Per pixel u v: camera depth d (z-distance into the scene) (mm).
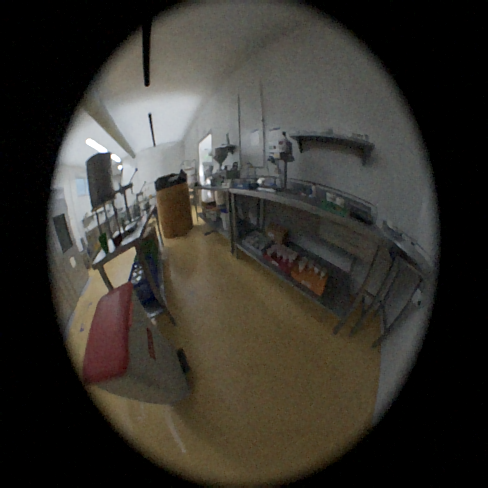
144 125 1734
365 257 371
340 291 733
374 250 311
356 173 618
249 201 2111
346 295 675
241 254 1770
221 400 383
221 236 2277
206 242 2106
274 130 1234
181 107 1953
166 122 2338
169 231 2225
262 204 1730
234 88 1373
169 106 1645
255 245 1357
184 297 1108
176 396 271
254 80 1026
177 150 4772
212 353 674
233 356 667
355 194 697
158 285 884
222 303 1085
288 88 775
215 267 1540
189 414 246
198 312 979
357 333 499
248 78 1069
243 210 2328
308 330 753
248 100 1307
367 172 501
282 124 1109
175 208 2133
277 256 1232
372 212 559
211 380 496
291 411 272
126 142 1467
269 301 1082
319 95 557
